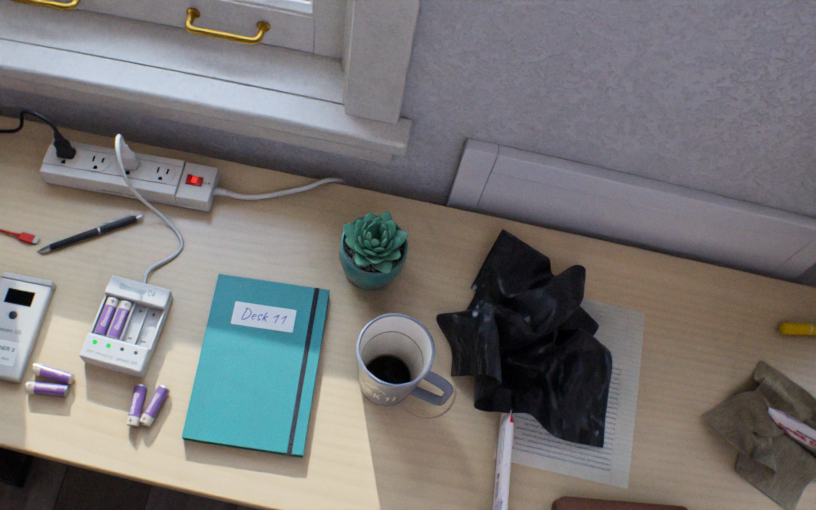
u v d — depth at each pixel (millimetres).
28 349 895
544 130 919
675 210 982
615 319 1003
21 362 886
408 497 878
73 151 987
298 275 987
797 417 921
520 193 1019
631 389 962
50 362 905
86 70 932
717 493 912
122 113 1054
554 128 912
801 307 1039
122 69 937
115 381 903
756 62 750
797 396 977
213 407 889
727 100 808
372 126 934
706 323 1013
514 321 901
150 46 957
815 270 1076
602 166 960
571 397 927
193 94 930
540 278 993
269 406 896
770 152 868
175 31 971
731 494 913
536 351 933
